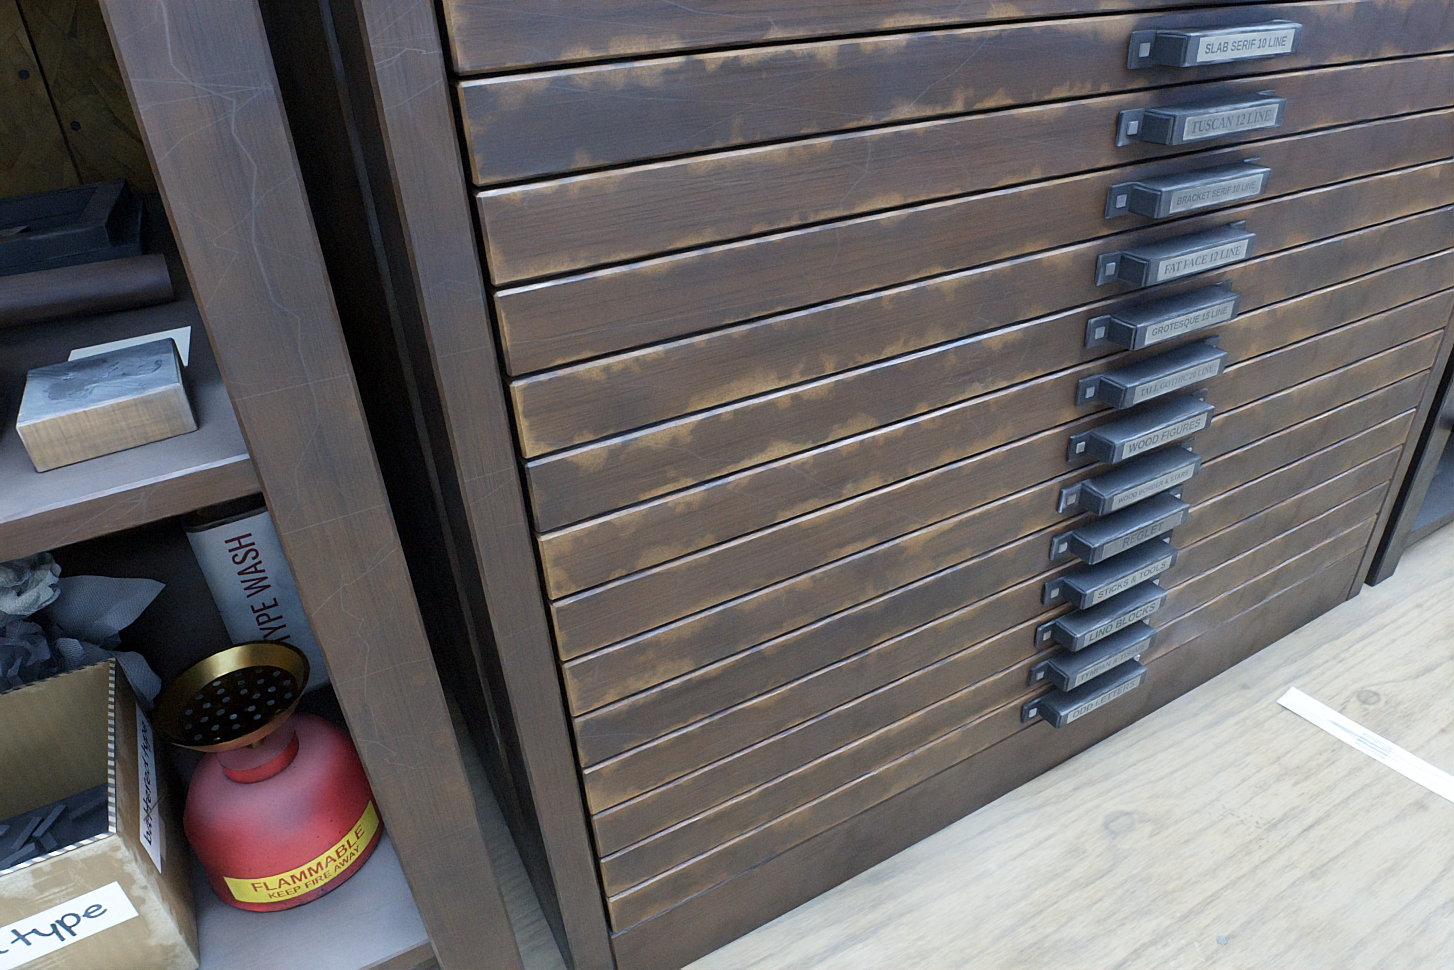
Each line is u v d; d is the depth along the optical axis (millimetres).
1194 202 502
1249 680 849
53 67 715
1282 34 477
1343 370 715
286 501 356
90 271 484
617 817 530
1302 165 573
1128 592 686
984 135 440
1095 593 632
